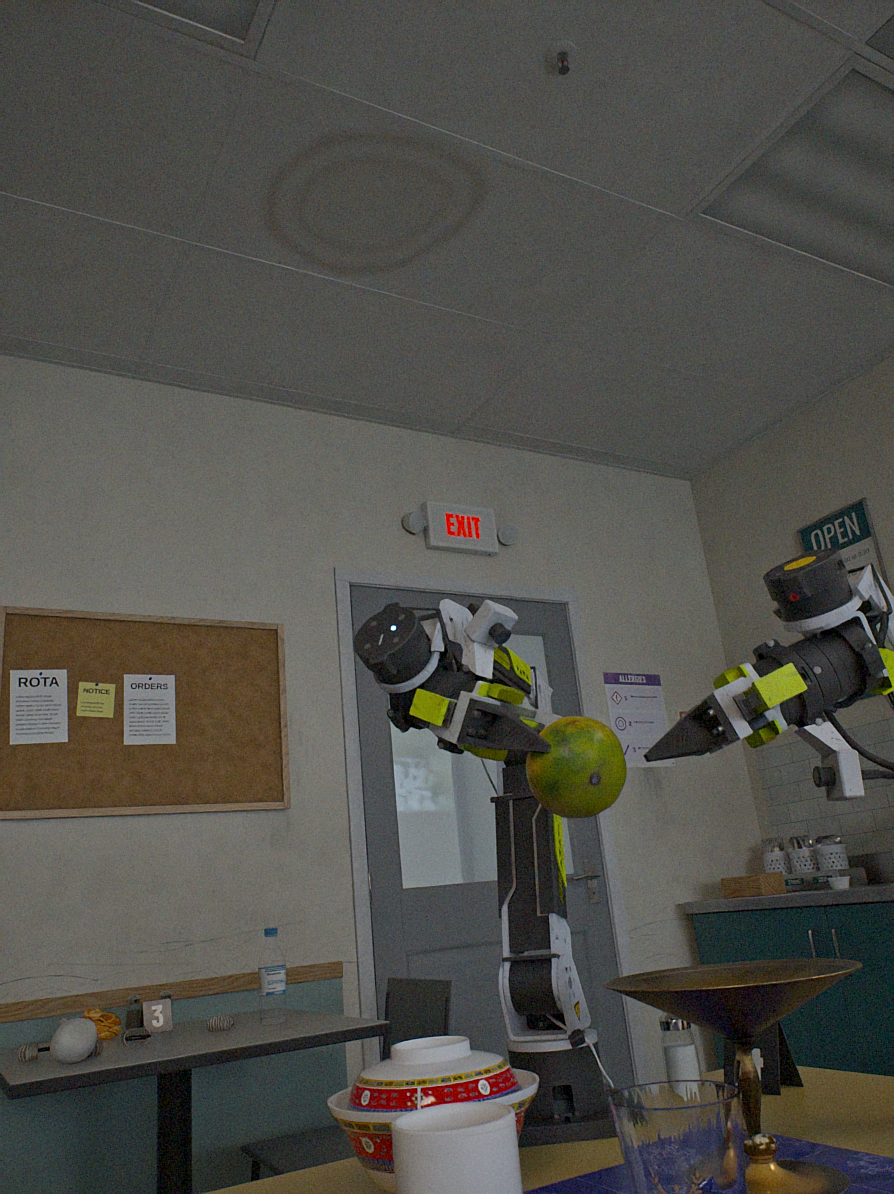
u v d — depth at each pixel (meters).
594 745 0.696
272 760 2.853
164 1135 2.010
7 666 2.572
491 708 0.710
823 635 0.739
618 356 3.232
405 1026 2.412
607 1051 3.102
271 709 2.907
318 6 1.889
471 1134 0.552
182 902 2.605
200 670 2.837
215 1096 2.475
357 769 2.986
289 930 2.724
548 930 0.952
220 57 1.976
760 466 3.922
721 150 2.369
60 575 2.743
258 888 2.720
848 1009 2.772
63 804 2.525
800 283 2.937
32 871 2.449
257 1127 2.499
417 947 2.900
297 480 3.255
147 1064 1.734
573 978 0.954
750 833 3.743
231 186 2.324
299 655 3.034
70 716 2.609
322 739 2.975
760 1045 0.996
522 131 2.248
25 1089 1.629
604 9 1.958
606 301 2.927
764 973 0.792
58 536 2.779
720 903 3.218
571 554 3.776
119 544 2.863
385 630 0.803
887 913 2.686
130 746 2.661
